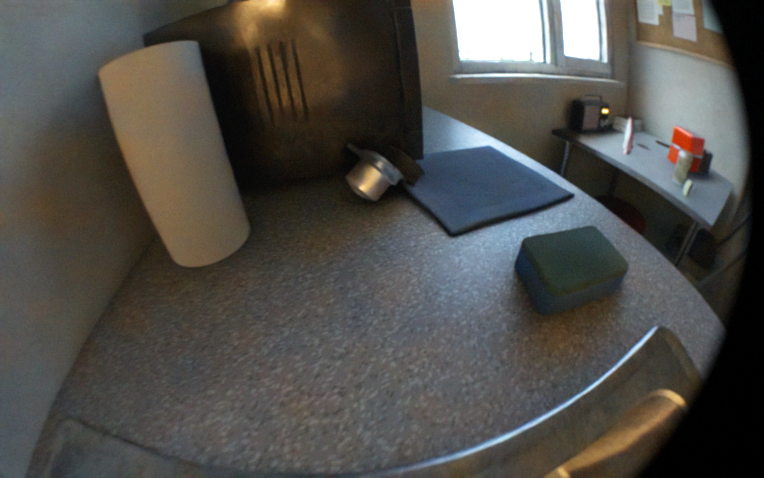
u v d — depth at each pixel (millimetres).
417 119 365
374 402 125
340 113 361
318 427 115
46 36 161
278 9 296
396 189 356
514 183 301
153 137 209
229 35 309
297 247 281
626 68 728
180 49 202
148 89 192
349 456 96
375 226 290
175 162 225
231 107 354
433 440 93
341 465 91
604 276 113
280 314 203
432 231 262
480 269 200
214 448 103
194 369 159
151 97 196
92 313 203
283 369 156
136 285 252
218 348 176
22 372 93
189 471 84
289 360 163
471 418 97
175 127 216
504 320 149
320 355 163
